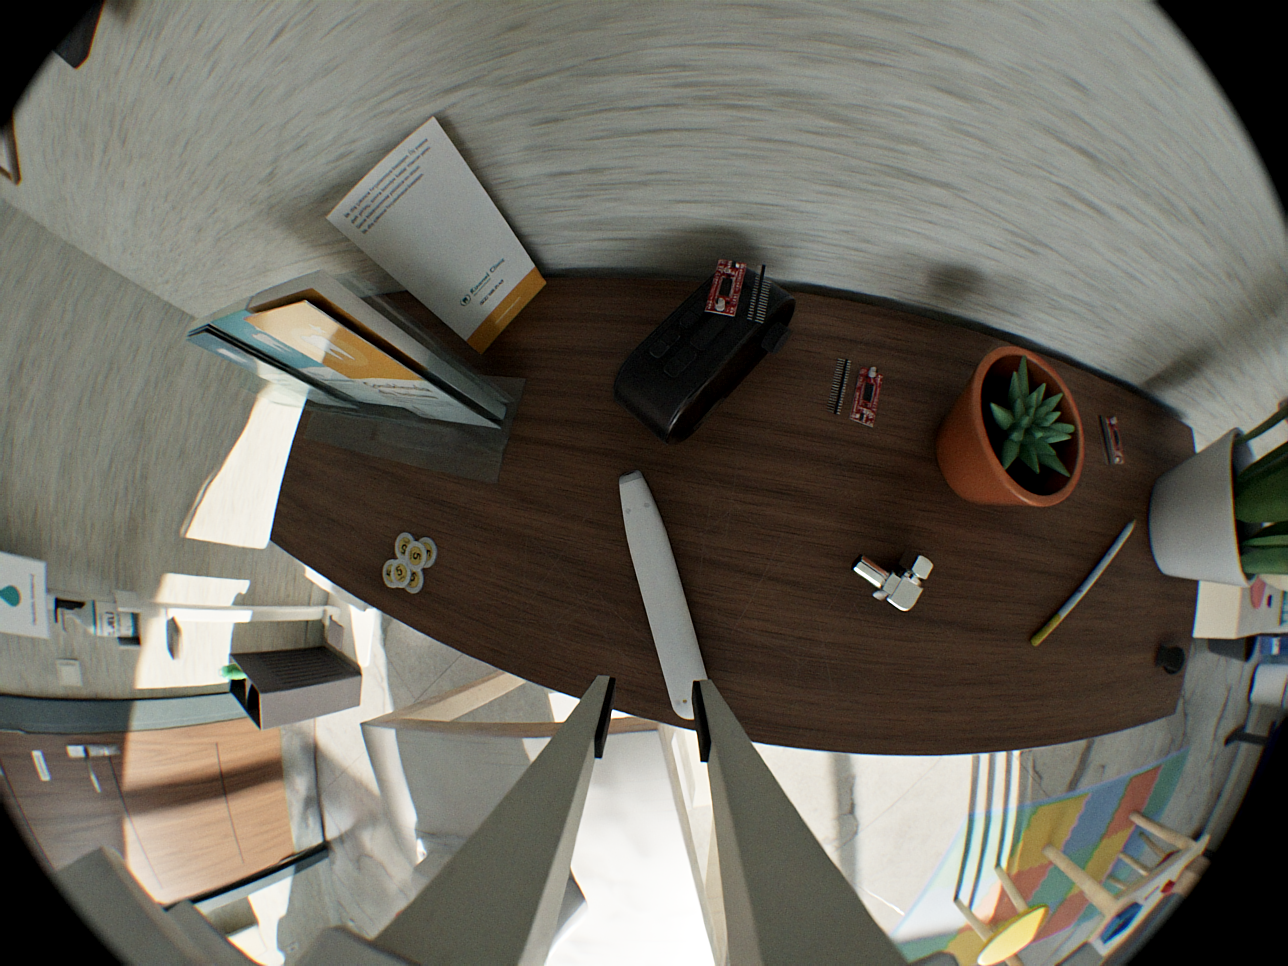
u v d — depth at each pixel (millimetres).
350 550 364
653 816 276
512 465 337
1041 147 93
